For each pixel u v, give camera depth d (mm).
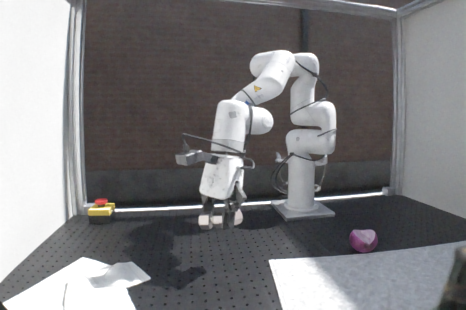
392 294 473
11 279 472
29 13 610
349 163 3779
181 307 456
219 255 656
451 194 898
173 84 3239
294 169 942
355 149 3812
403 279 520
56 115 788
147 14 3139
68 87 865
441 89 948
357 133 3809
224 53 3357
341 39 3701
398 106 1126
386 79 3885
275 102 3526
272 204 1025
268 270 588
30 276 500
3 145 530
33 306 400
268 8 3458
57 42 777
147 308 447
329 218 900
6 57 533
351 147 3797
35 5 633
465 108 850
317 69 905
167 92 3227
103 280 506
